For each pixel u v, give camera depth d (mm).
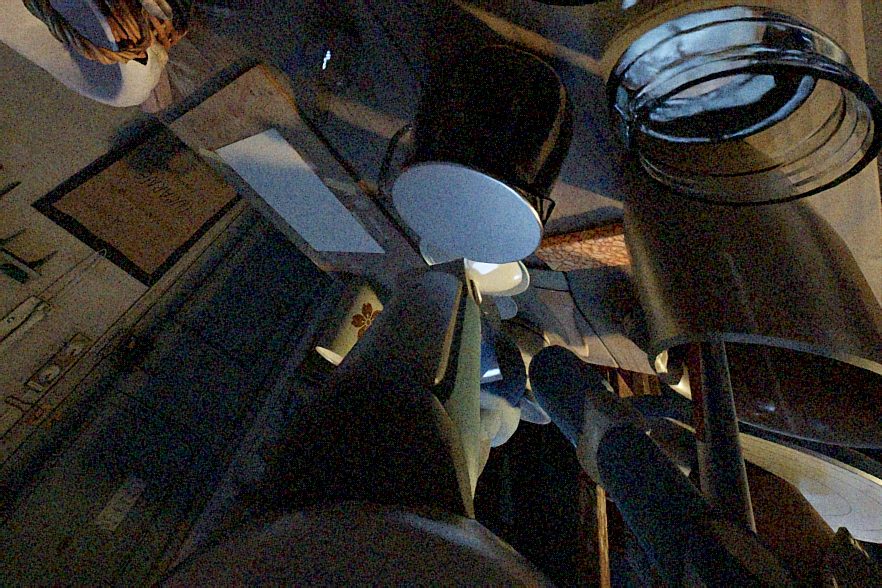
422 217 176
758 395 171
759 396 171
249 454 1706
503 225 154
